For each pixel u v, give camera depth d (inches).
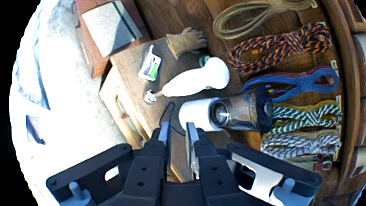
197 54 32.73
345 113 18.21
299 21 19.16
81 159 36.29
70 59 36.49
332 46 14.73
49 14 25.25
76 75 38.29
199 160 2.40
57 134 31.51
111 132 45.50
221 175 2.02
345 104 17.74
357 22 6.04
